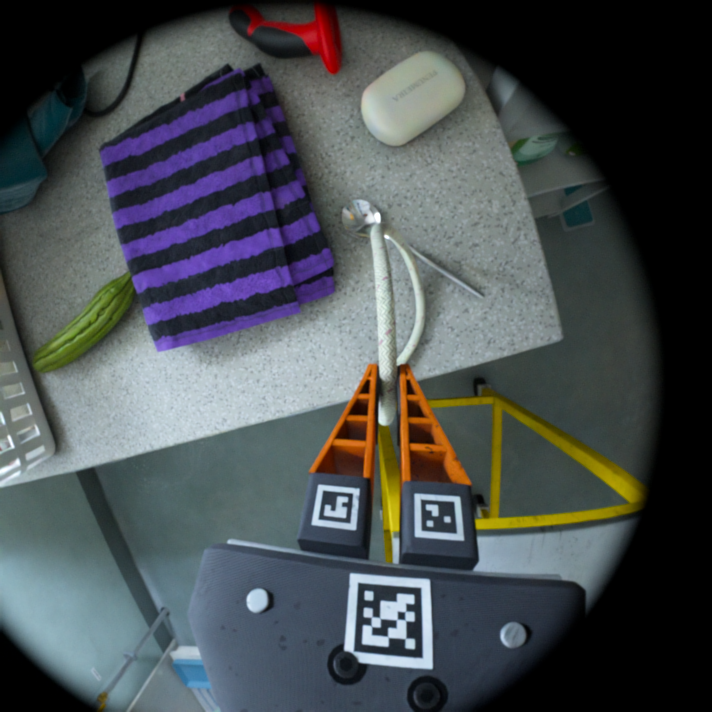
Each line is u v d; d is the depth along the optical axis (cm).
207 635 7.5
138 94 30.2
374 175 27.1
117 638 137.3
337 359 30.7
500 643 6.0
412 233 27.3
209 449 139.3
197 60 28.3
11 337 37.4
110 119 31.3
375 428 13.5
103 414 38.0
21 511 117.2
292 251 27.3
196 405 34.9
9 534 109.6
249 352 32.5
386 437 70.6
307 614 7.4
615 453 103.0
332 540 9.3
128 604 150.3
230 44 27.3
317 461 11.3
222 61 27.8
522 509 114.5
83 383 37.9
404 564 9.3
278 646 7.0
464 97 24.1
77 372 37.8
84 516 144.1
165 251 29.2
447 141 25.2
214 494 142.8
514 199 24.9
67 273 35.8
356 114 26.4
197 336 30.4
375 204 27.5
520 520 36.6
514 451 111.8
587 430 104.5
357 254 28.6
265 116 25.8
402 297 28.5
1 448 36.1
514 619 6.3
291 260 27.4
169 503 149.4
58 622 114.6
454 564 8.7
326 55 23.1
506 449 112.3
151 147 27.6
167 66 29.0
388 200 27.2
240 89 25.1
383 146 26.5
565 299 99.4
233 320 29.6
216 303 29.1
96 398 37.8
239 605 7.8
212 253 28.3
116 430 38.0
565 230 94.8
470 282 27.0
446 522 8.9
